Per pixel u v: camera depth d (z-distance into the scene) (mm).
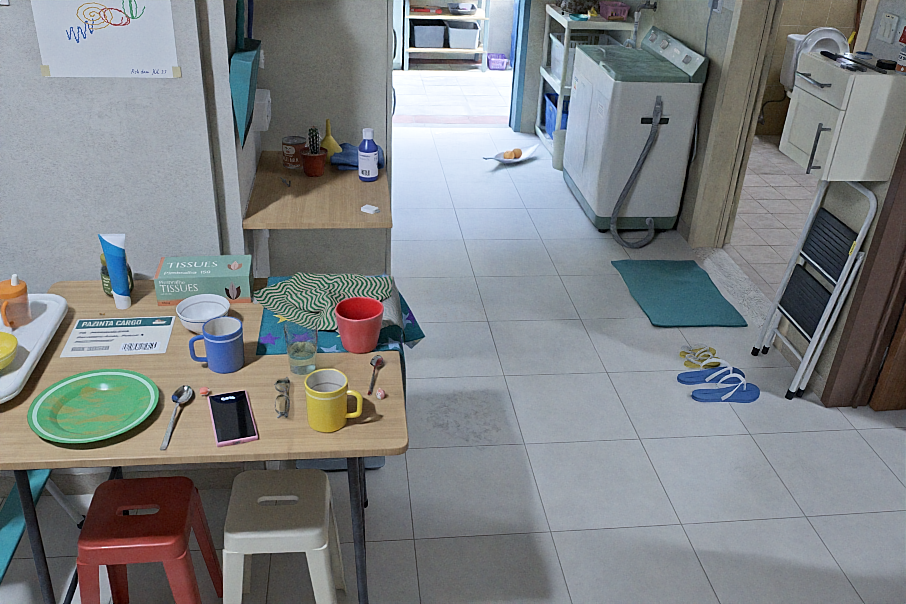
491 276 3772
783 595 2202
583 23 4799
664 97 3895
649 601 2166
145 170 1967
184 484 1836
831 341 2950
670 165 4072
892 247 2667
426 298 3562
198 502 1873
